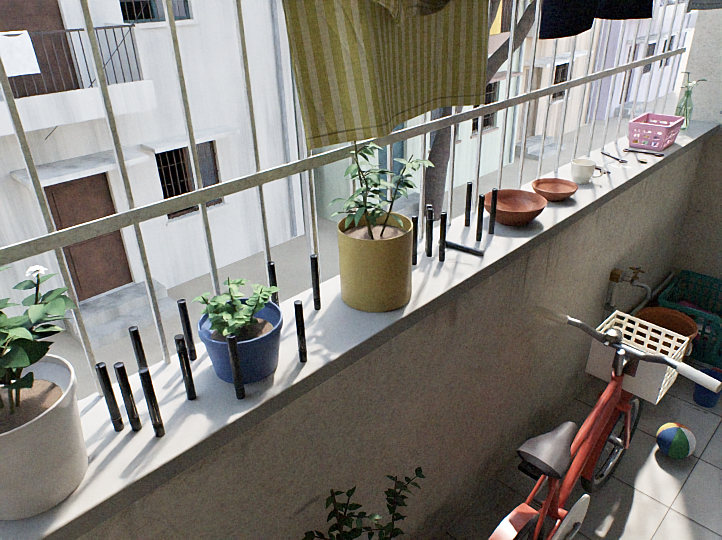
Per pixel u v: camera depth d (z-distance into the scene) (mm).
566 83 1806
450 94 812
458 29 774
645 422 2251
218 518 1030
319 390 1125
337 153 1180
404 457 1471
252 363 964
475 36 785
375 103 658
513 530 1368
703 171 2631
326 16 618
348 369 1172
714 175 2604
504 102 1579
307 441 1149
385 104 669
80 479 800
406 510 1578
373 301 1172
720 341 2713
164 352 1033
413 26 718
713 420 2250
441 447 1612
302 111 649
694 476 2007
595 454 1745
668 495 1938
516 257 1460
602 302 2260
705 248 2743
